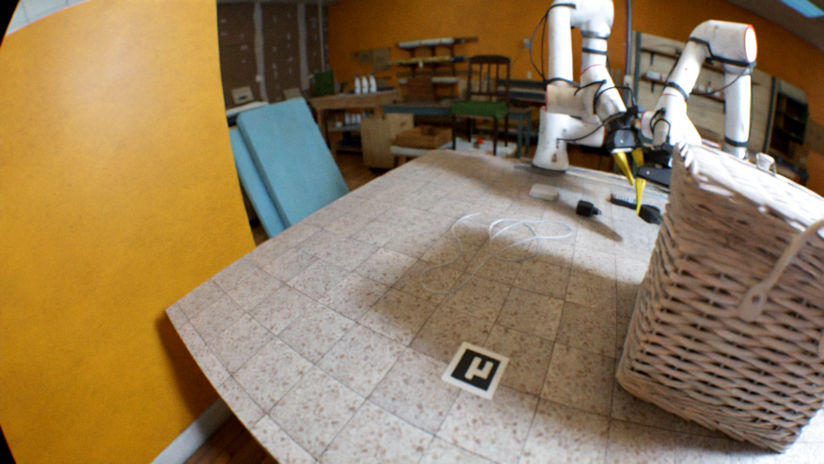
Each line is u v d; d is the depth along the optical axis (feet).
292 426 1.059
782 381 0.556
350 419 1.118
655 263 1.240
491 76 17.018
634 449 0.881
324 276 1.994
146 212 2.086
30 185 0.796
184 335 1.423
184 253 2.575
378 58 19.733
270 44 16.633
